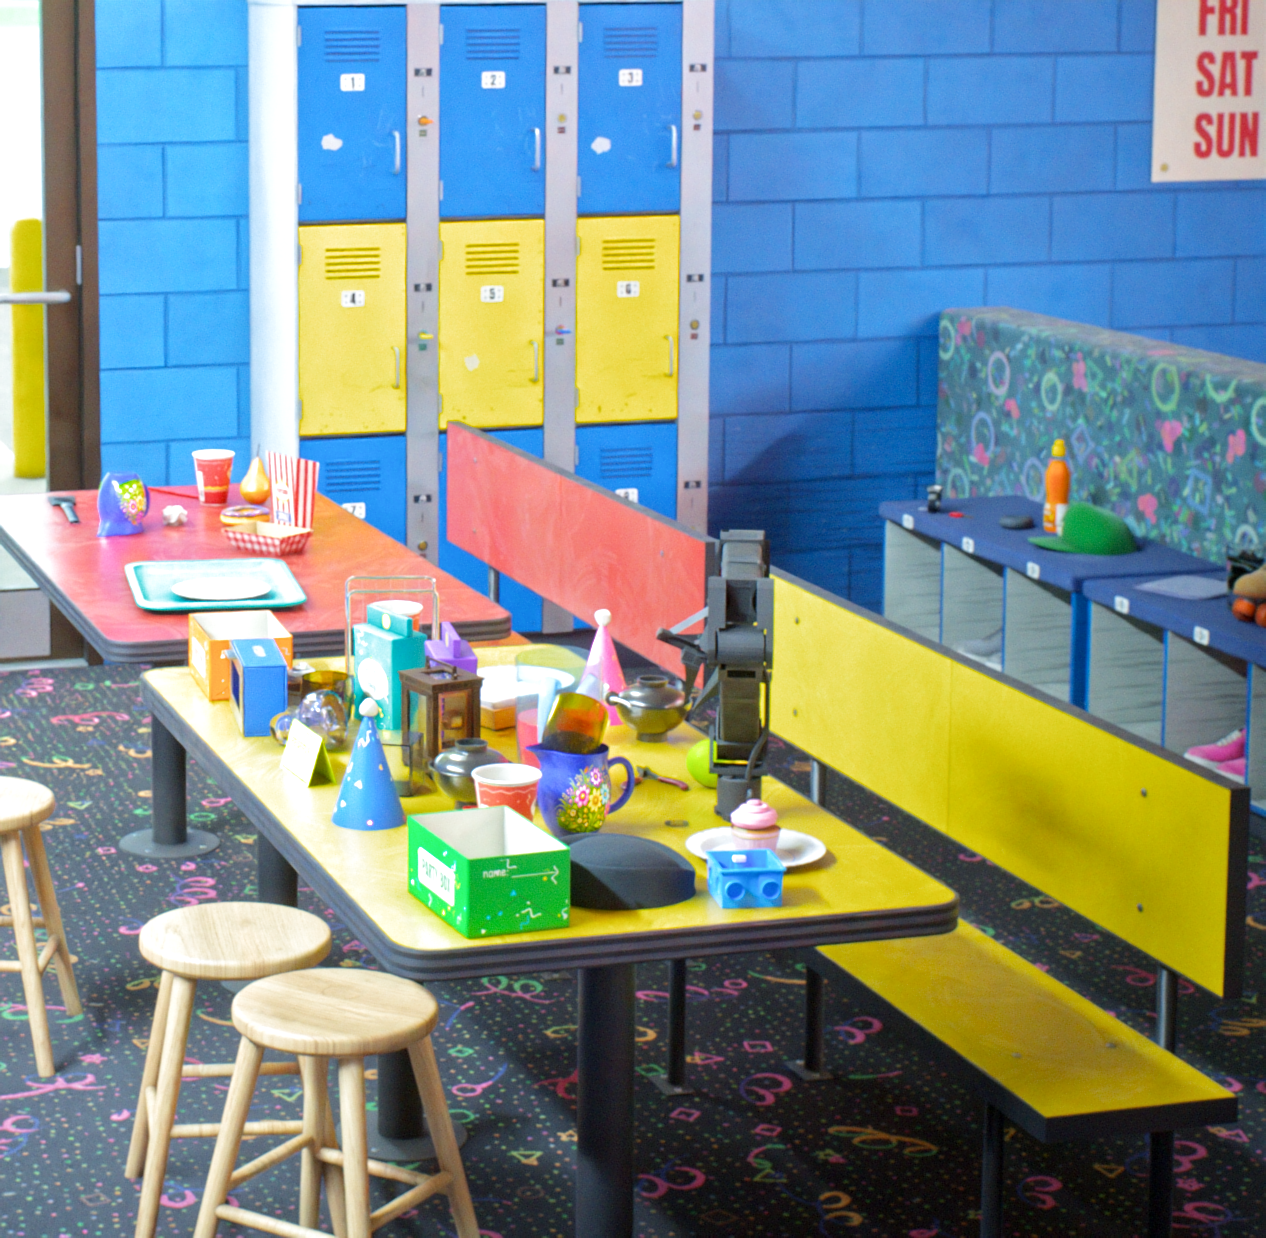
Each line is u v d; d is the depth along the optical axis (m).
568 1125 4.966
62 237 8.092
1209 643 6.618
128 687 7.974
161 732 6.491
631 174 7.941
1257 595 6.582
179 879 6.307
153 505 6.526
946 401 8.677
